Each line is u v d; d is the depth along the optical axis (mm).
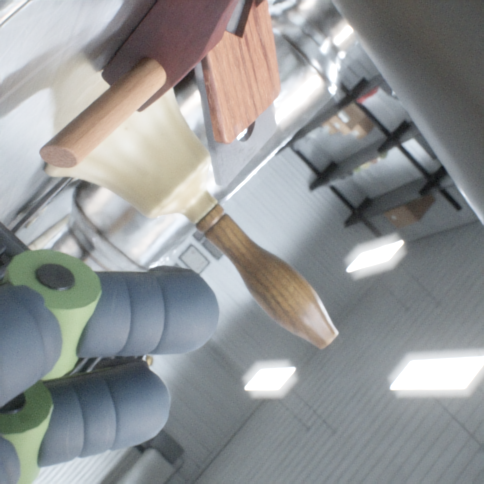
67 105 340
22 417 148
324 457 10747
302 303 468
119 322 150
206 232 470
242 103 347
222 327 13957
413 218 13207
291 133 779
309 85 749
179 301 156
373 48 501
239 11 340
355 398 11450
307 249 14546
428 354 10729
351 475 9726
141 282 154
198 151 459
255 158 771
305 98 755
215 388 14250
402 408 10088
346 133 12581
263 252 472
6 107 246
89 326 148
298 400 13116
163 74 323
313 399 12665
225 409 14253
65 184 578
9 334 134
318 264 14546
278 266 470
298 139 13590
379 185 14371
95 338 149
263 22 349
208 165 463
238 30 340
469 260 12118
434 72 471
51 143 289
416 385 7705
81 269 151
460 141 486
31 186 482
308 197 14682
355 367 12348
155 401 161
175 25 309
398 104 12367
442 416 9197
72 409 153
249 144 368
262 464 12170
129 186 453
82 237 782
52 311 141
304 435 11831
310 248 14557
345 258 14706
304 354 14275
